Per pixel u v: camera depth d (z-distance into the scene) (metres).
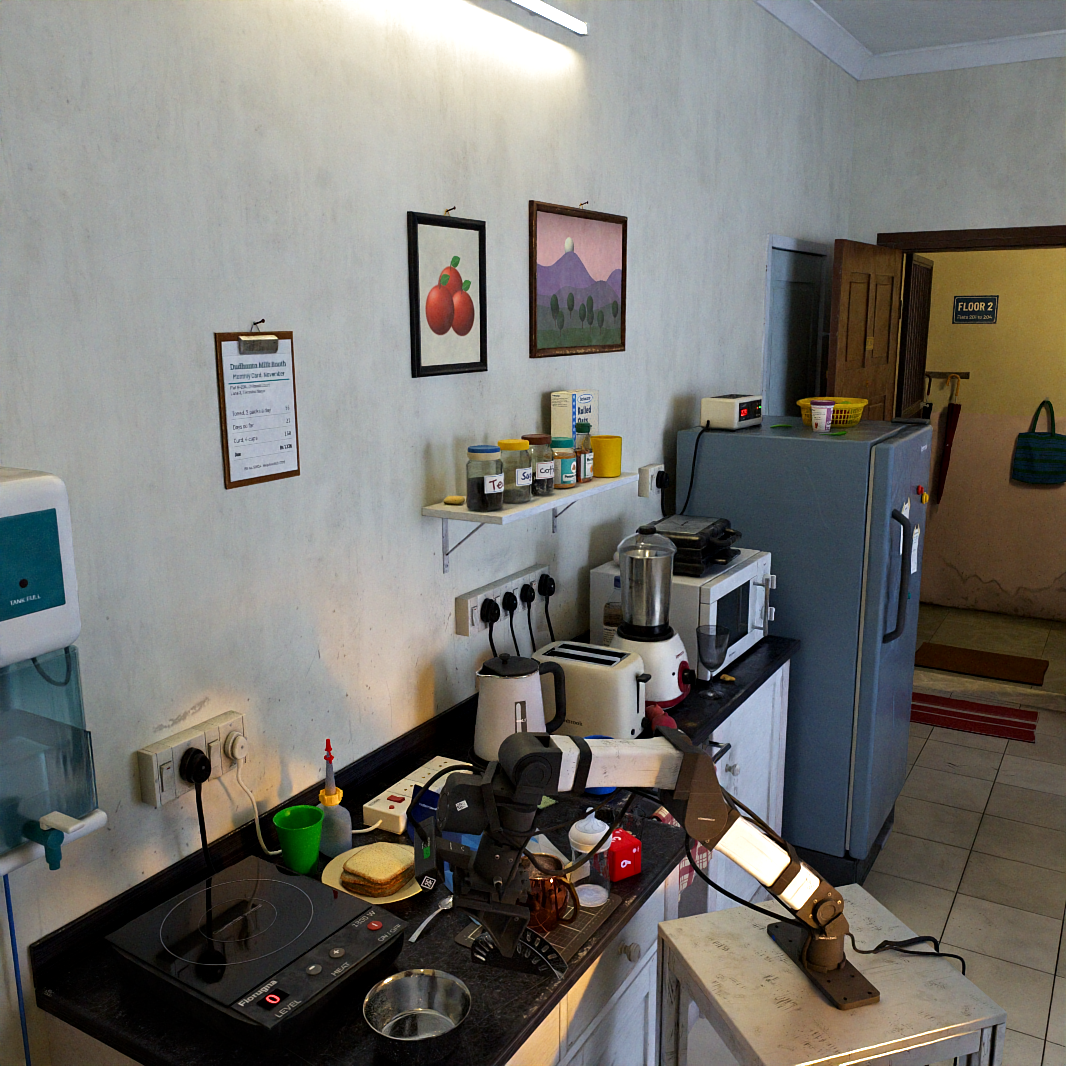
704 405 3.108
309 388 1.802
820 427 3.049
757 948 1.550
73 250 1.384
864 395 4.378
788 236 4.011
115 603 1.500
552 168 2.432
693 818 1.344
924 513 3.322
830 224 4.496
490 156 2.206
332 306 1.831
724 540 2.647
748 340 3.737
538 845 1.828
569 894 1.670
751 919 1.624
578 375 2.649
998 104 4.352
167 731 1.608
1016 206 4.387
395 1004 1.382
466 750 2.229
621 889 1.688
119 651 1.515
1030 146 4.319
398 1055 1.281
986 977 2.805
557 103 2.421
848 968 1.486
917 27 4.069
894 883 3.269
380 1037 1.282
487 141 2.190
